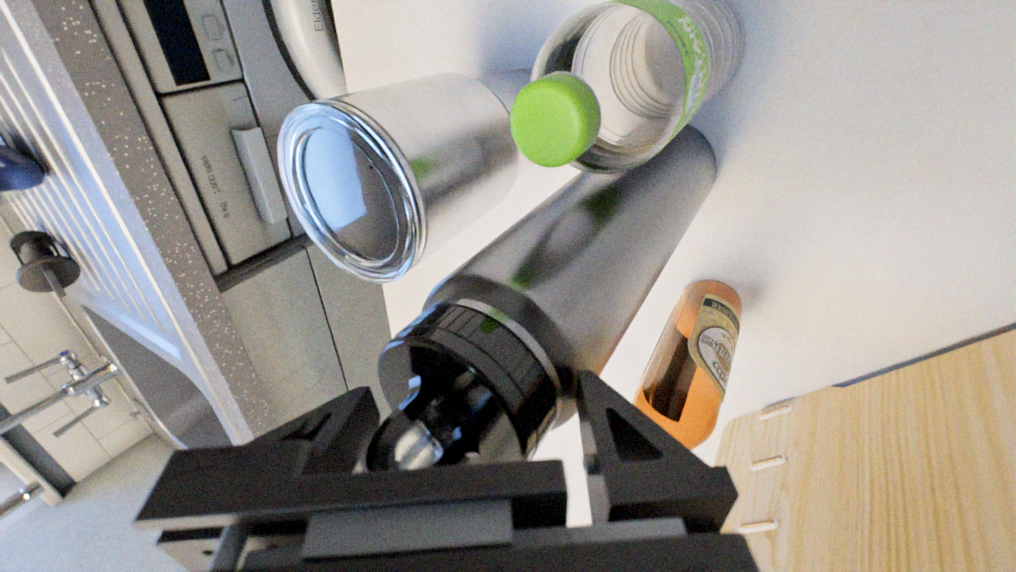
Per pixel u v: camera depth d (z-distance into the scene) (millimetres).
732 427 410
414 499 90
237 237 598
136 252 491
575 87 143
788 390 375
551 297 154
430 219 230
